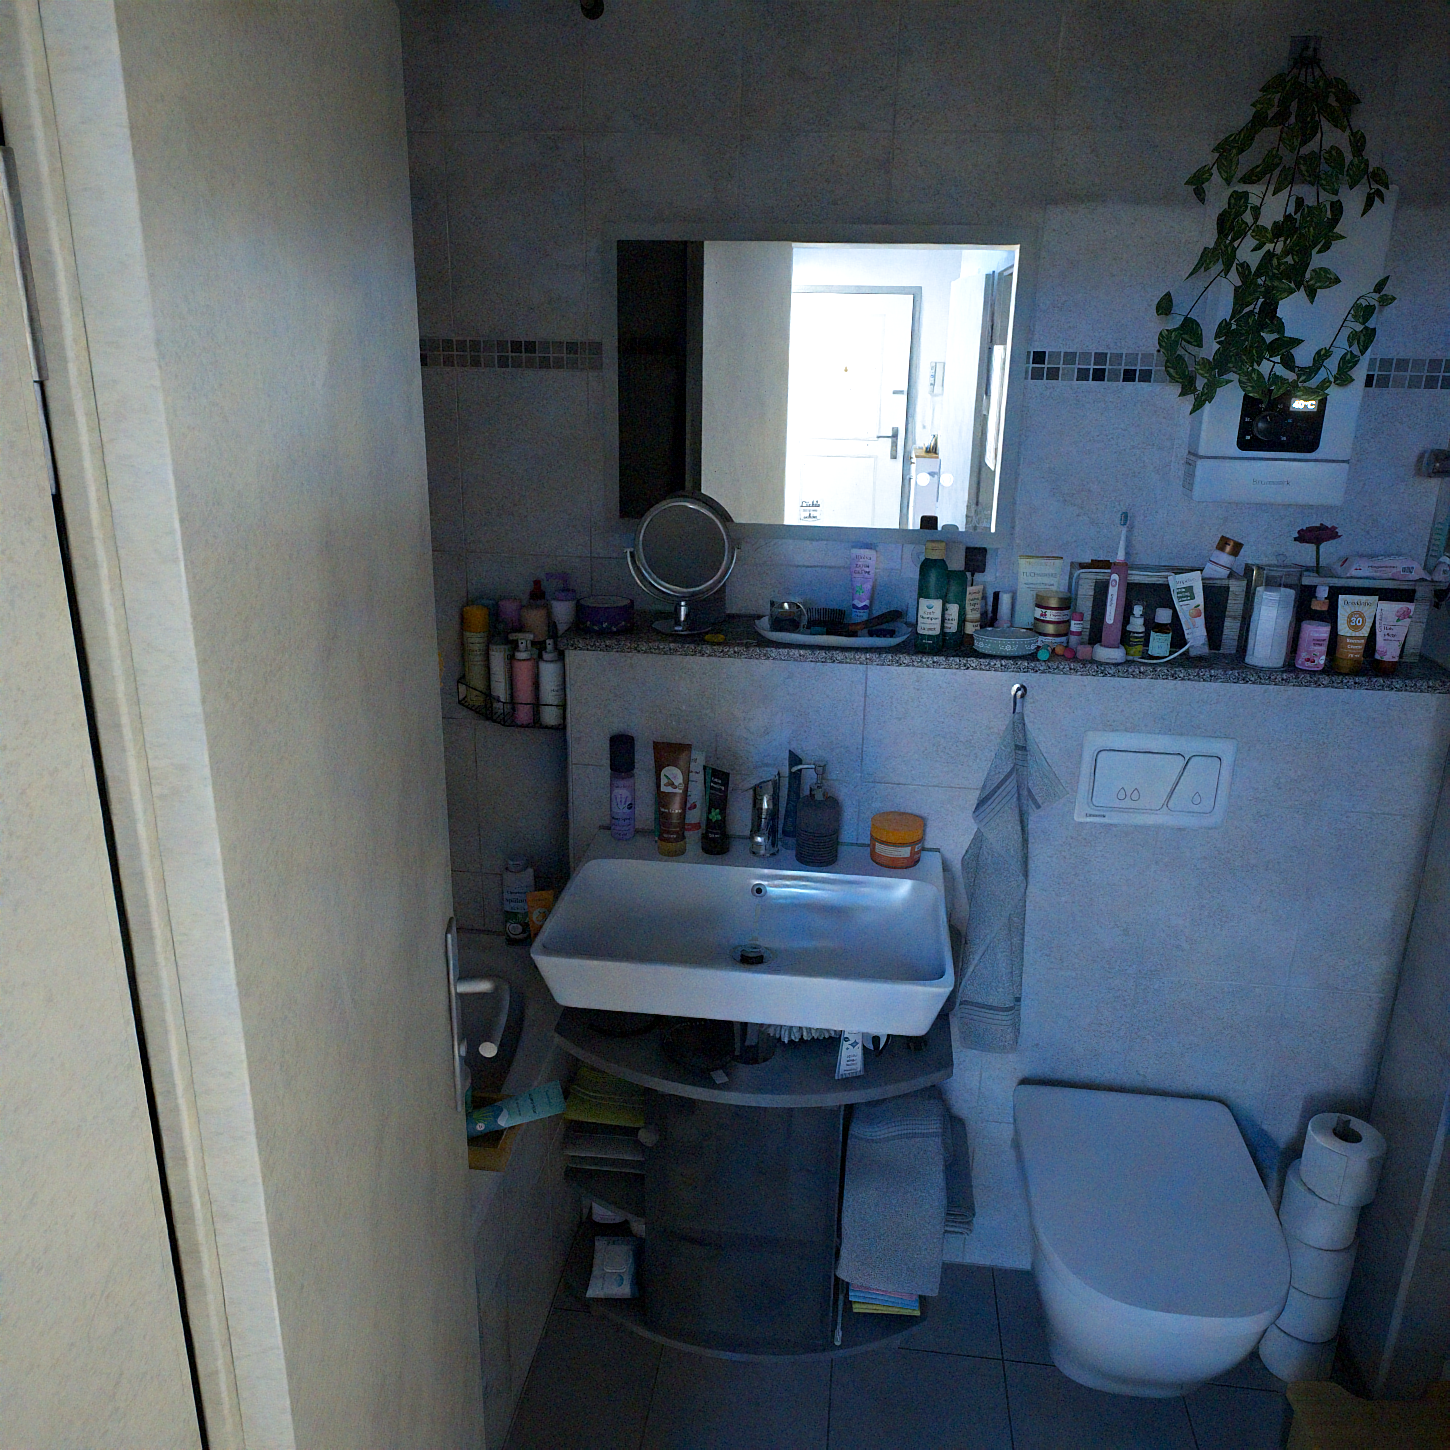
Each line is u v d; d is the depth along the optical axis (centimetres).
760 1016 170.6
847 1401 201.9
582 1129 209.5
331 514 75.8
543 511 218.6
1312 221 176.6
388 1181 91.8
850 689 199.7
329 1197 72.7
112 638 48.5
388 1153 92.0
